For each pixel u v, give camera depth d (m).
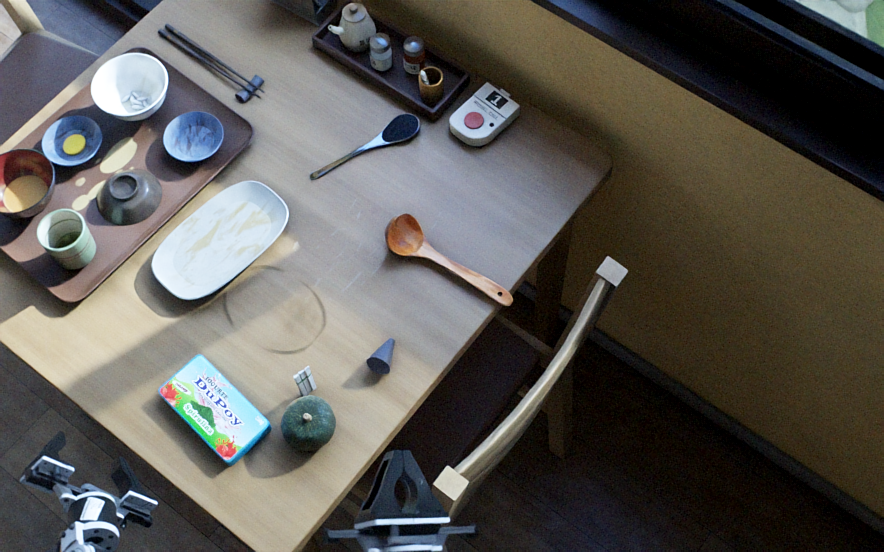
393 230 1.657
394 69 1.802
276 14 1.868
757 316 1.879
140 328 1.618
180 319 1.623
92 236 1.682
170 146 1.729
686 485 2.225
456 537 2.194
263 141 1.756
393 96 1.781
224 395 1.548
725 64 1.491
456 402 1.842
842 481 2.129
